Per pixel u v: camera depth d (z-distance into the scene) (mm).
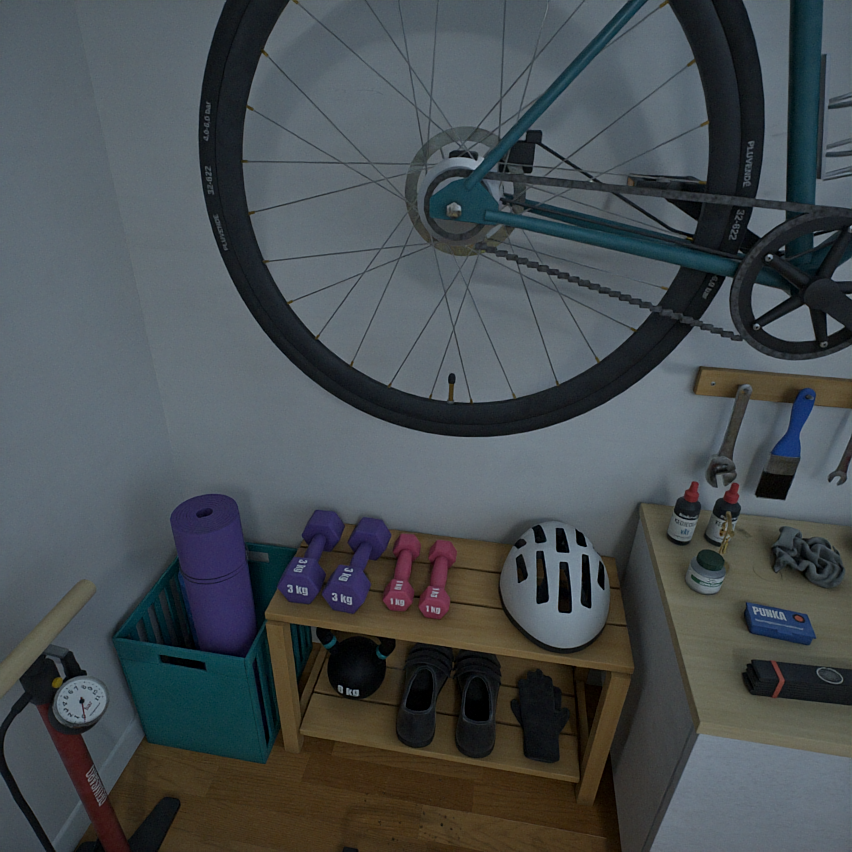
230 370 1209
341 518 1355
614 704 1059
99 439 1089
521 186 750
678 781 836
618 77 859
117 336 1110
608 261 986
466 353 1107
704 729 765
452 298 1060
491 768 1286
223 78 696
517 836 1169
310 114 950
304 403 1219
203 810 1195
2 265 846
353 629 1090
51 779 1055
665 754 896
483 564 1238
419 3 854
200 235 1079
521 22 846
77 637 1085
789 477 1059
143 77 963
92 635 1127
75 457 1032
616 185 652
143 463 1233
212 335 1176
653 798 931
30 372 915
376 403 885
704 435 1110
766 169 885
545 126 904
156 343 1206
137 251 1114
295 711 1241
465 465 1229
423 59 887
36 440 941
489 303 1053
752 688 796
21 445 912
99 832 988
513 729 1287
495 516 1281
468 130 728
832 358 1004
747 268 674
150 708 1245
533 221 669
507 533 1299
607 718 1080
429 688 1354
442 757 1240
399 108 925
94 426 1072
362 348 1137
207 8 900
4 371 867
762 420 1078
